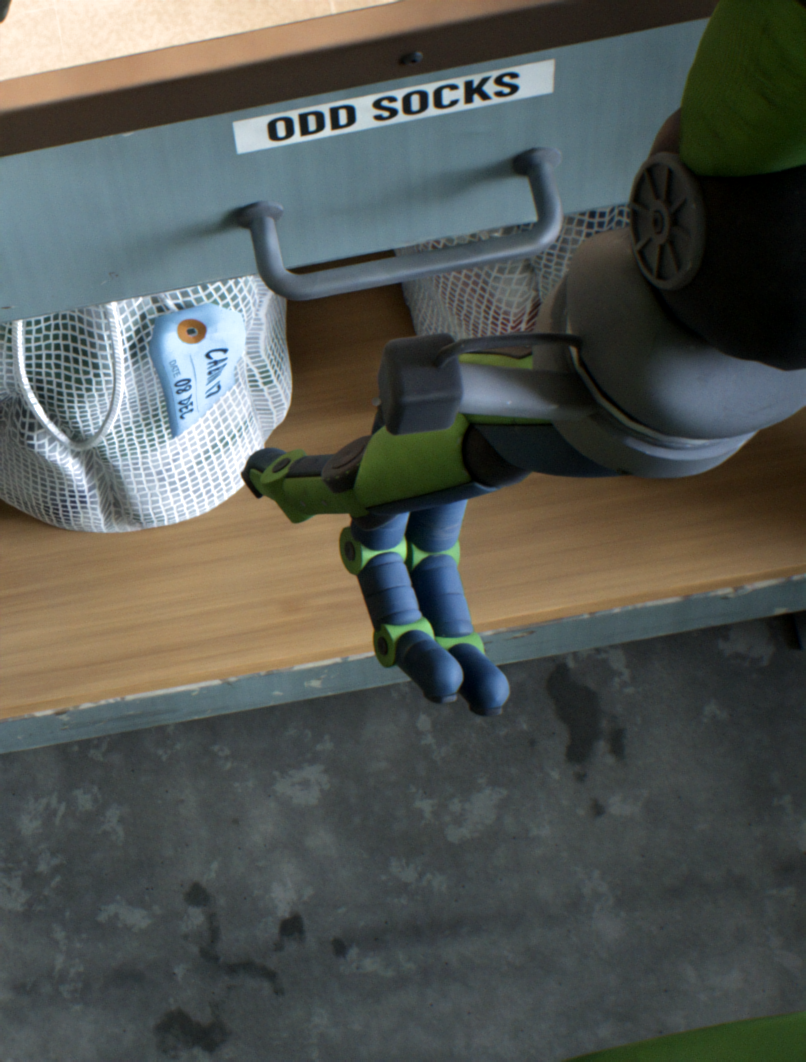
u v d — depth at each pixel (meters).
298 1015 1.739
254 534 1.700
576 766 1.771
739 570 1.647
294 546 1.693
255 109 1.069
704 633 1.791
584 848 1.751
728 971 1.710
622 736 1.774
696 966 1.714
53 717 1.703
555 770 1.772
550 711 1.787
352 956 1.747
